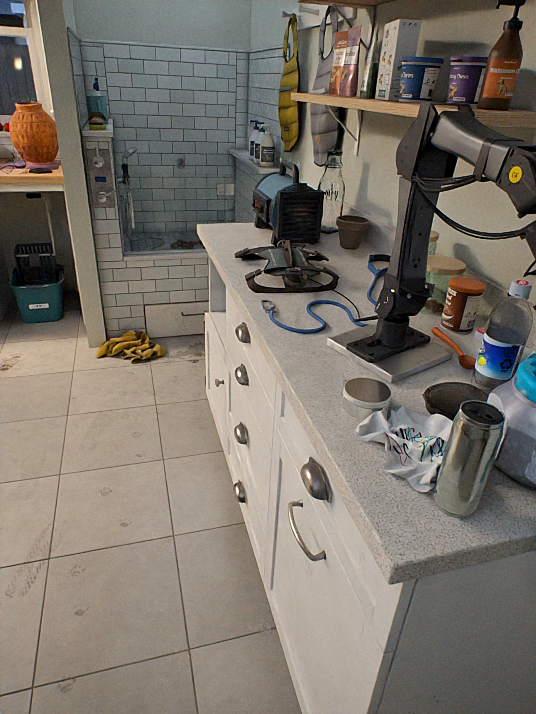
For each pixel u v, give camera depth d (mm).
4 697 1244
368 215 1786
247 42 3101
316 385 927
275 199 1627
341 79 1587
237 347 1488
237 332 1336
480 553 623
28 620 1421
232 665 1337
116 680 1292
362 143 1803
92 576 1555
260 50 2857
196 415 2323
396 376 942
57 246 3382
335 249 1704
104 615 1445
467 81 1059
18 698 1244
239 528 1748
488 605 701
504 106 964
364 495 683
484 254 1240
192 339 2998
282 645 1281
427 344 1057
